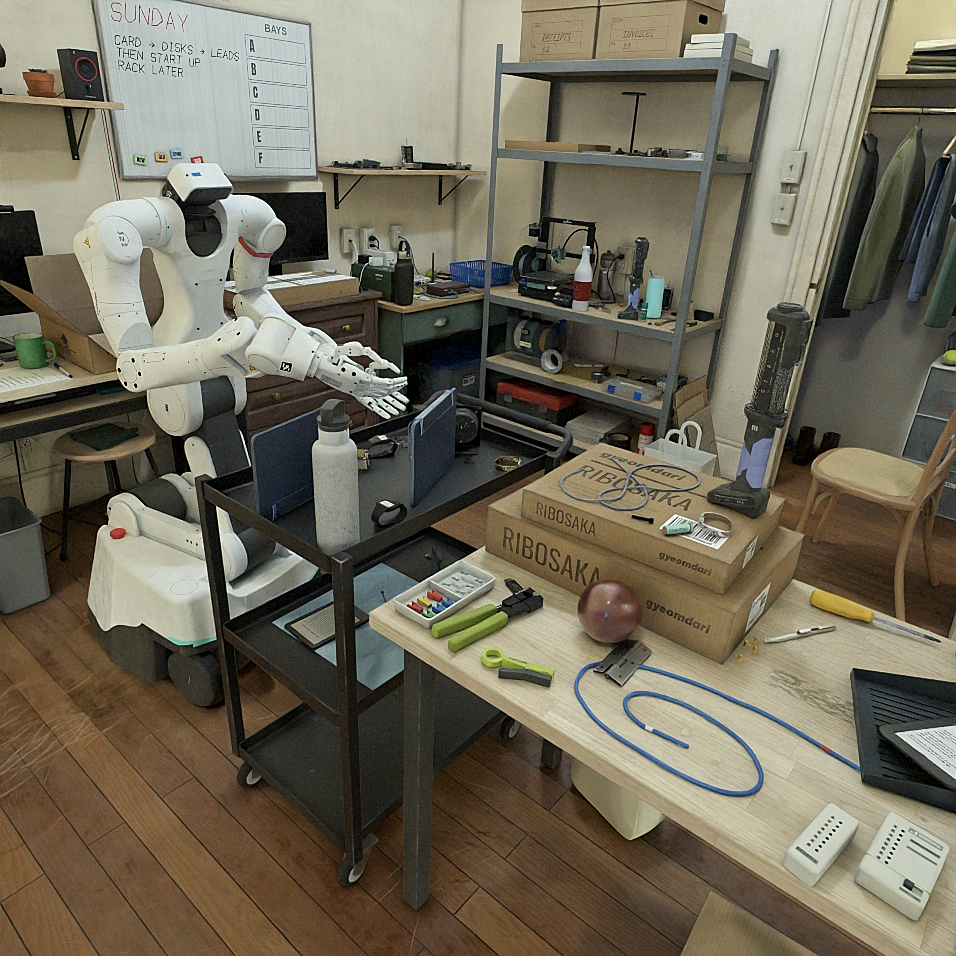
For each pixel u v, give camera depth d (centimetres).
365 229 358.8
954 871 77.9
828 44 270.2
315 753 167.9
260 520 125.1
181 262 160.3
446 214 405.3
